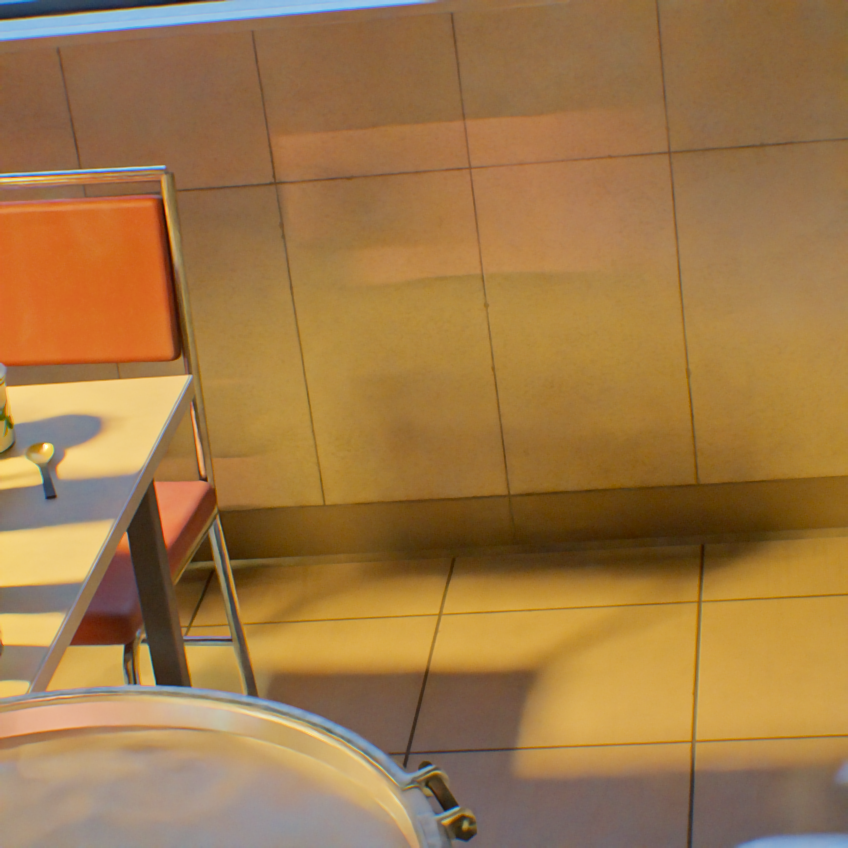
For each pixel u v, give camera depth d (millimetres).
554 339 3855
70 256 3239
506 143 3732
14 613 2372
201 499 3243
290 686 3704
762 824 3226
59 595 2395
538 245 3794
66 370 3978
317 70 3720
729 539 3955
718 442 3894
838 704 3471
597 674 3627
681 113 3680
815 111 3655
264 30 3704
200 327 3918
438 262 3825
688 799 3300
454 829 1742
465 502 3991
